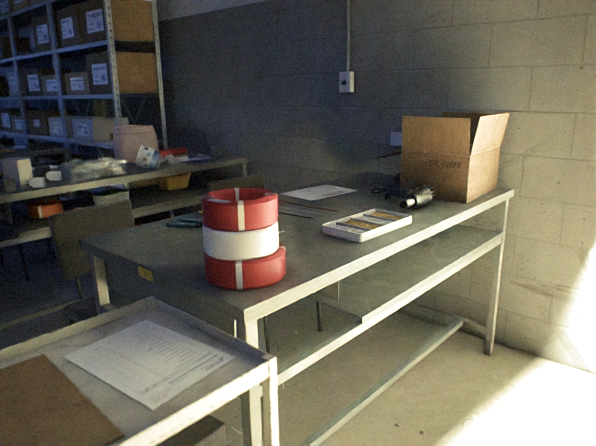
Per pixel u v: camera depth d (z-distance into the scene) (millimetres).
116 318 1174
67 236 1970
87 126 4018
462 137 1897
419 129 1998
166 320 1163
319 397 2121
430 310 2602
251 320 1063
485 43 2266
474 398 2090
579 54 2016
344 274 1302
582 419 1935
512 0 2147
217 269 1146
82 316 1889
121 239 1555
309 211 1870
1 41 5041
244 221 1115
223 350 1025
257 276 1139
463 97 2392
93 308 1943
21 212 2783
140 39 3632
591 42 1977
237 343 1024
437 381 2219
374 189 2073
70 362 985
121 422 803
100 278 1587
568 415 1962
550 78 2111
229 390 871
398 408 2037
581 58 2014
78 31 3742
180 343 1051
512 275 2409
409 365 2096
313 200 2053
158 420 807
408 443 1832
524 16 2128
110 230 2127
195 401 816
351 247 1439
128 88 3628
